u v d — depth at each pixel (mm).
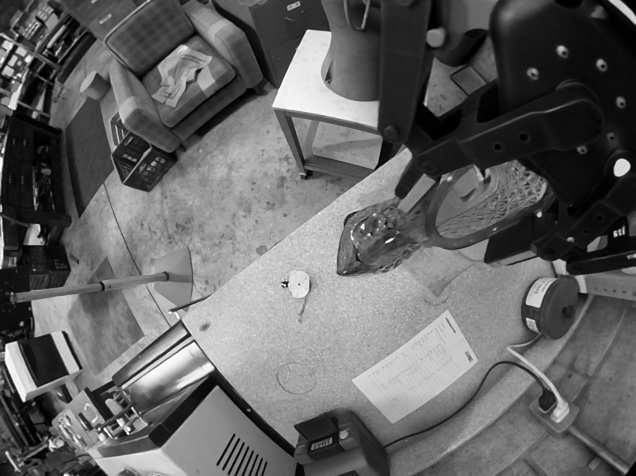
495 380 380
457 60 1210
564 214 53
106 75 1607
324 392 414
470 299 399
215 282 1369
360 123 598
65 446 646
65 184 1571
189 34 974
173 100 986
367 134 1010
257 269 435
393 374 404
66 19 1038
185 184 1414
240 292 436
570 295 289
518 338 381
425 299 407
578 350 244
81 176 1538
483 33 862
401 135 74
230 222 1375
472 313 397
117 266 1446
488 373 369
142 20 686
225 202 1384
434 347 400
